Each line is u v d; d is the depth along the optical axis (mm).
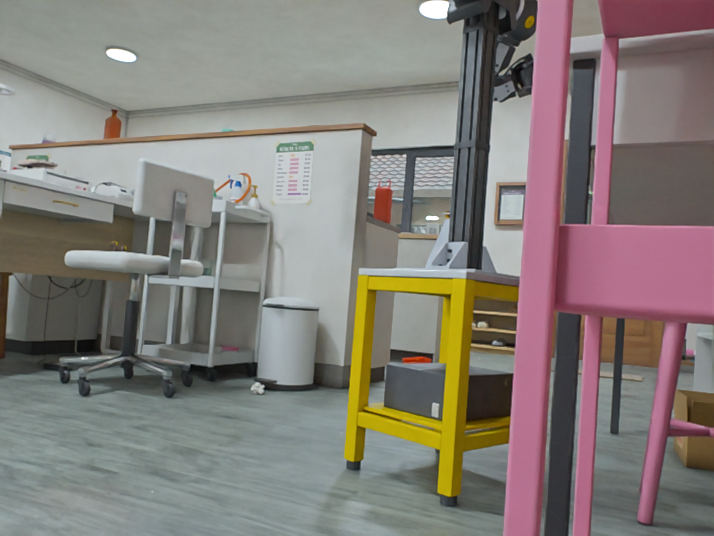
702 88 744
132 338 2292
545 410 337
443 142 6402
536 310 337
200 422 1803
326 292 2774
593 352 696
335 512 1133
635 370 5052
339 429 1858
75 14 5444
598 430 2184
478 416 1368
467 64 1469
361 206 2793
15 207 2466
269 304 2534
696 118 744
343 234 2759
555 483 776
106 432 1596
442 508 1203
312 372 2613
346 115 6937
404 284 1350
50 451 1383
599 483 1478
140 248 3292
